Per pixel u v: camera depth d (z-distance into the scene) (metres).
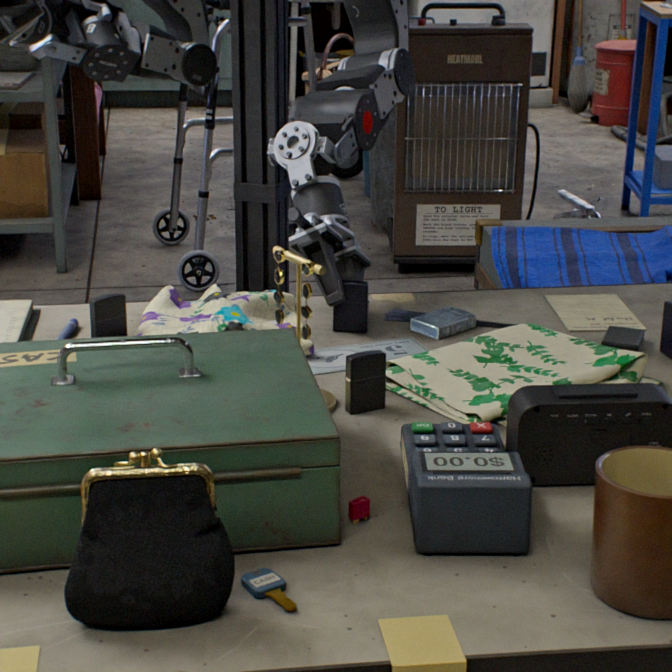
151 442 0.945
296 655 0.857
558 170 5.628
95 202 5.044
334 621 0.895
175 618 0.877
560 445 1.077
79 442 0.945
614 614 0.909
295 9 6.829
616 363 1.284
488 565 0.968
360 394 1.225
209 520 0.865
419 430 1.112
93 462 0.933
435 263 4.164
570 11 7.216
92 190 5.065
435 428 1.125
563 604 0.920
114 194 5.169
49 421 0.980
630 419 1.073
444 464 0.995
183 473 0.859
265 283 1.868
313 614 0.903
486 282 2.713
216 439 0.951
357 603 0.917
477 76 3.986
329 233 1.407
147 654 0.858
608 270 2.455
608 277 2.414
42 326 1.455
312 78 3.897
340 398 1.266
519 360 1.318
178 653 0.859
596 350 1.320
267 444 0.952
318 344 1.408
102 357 1.106
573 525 1.028
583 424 1.073
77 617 0.876
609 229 2.720
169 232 4.478
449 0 6.807
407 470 1.053
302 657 0.855
